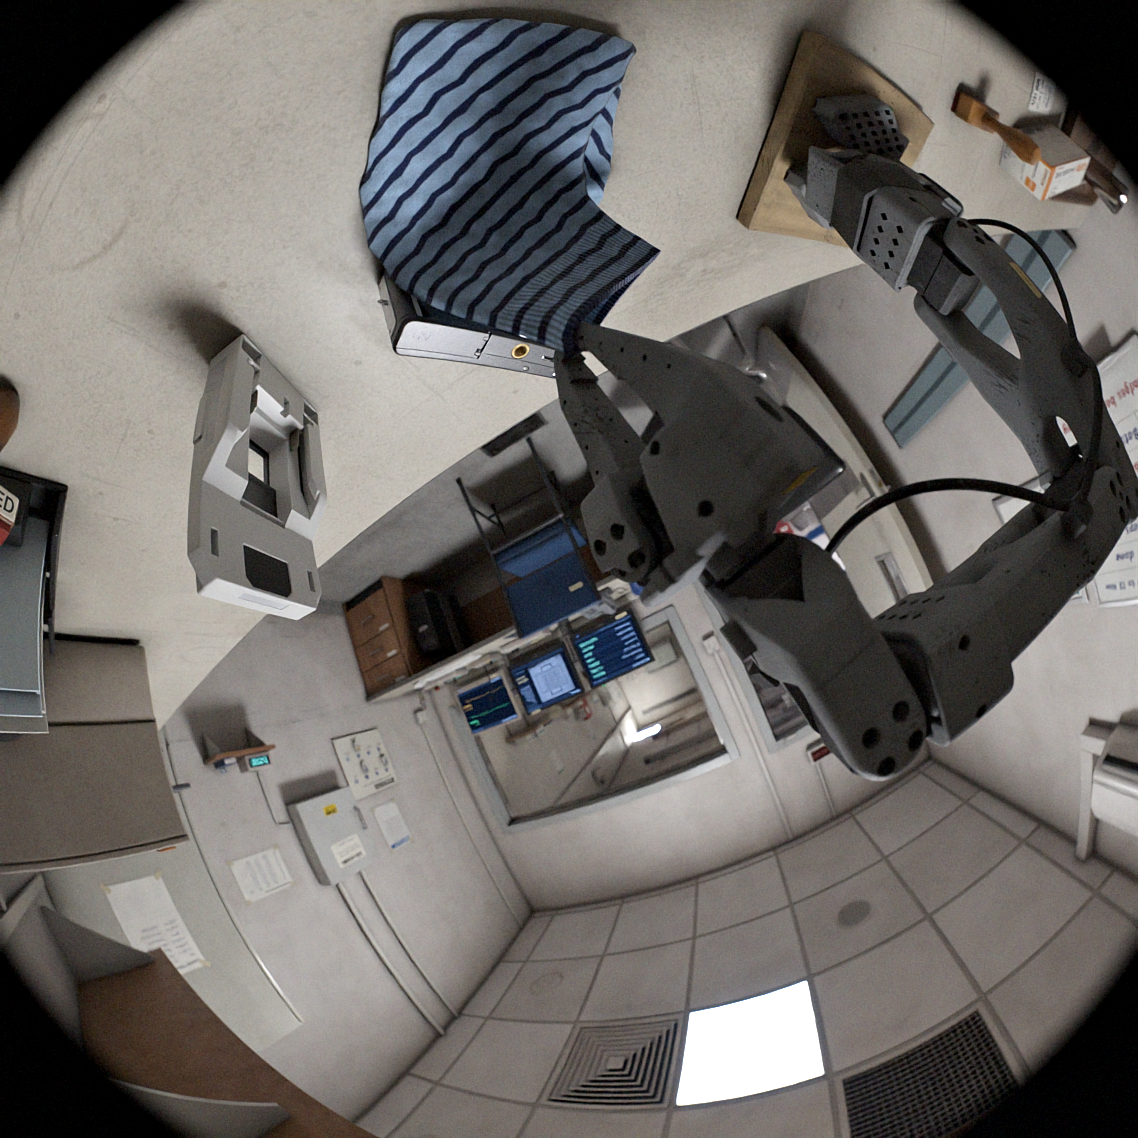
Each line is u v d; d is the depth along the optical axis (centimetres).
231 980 38.0
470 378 24.4
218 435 10.8
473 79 6.2
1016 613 5.7
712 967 124.8
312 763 173.1
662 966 140.9
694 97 9.0
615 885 237.7
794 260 22.1
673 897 208.3
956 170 9.5
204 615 31.7
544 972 164.9
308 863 133.5
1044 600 5.3
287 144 6.1
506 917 225.0
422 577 284.2
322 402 19.8
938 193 7.8
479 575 303.0
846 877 137.8
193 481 10.4
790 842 204.2
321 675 211.8
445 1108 50.6
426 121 7.5
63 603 14.7
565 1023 113.1
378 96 6.0
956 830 106.5
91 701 17.7
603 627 249.7
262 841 118.9
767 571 9.7
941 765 163.3
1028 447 8.5
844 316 119.0
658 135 11.3
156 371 10.6
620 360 11.0
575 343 12.3
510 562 189.9
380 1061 71.5
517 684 262.2
